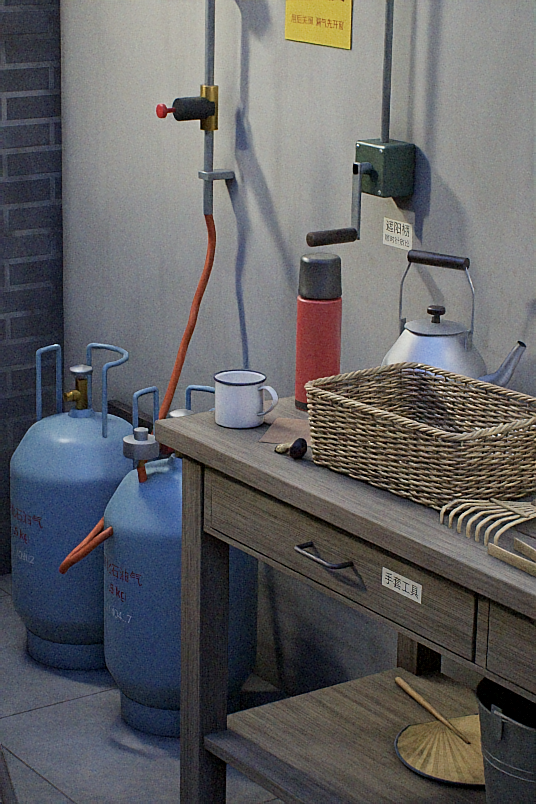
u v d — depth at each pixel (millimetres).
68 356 4873
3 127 4650
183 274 4391
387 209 3770
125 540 3972
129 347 4628
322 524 3064
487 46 3476
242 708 4222
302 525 3109
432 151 3638
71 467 4250
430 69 3609
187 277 4379
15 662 4432
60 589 4312
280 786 3289
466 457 2896
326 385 3157
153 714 4079
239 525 3257
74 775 3914
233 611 4017
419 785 3301
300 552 3056
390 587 2944
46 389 4886
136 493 3983
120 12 4446
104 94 4554
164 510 3944
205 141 4134
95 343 4412
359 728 3505
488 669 2787
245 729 3493
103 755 3999
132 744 4049
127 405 4668
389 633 3961
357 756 3400
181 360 4221
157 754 4008
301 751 3414
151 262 4493
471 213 3575
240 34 4080
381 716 3554
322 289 3367
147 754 4007
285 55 3964
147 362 4571
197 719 3454
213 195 4248
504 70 3449
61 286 4841
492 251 3544
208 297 4322
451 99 3574
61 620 4332
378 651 4000
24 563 4347
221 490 3287
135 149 4479
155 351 4535
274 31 3982
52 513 4269
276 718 3538
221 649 3442
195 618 3410
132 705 4110
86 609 4322
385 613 2965
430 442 2912
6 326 4780
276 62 3992
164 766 3957
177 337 4449
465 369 3415
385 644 3978
